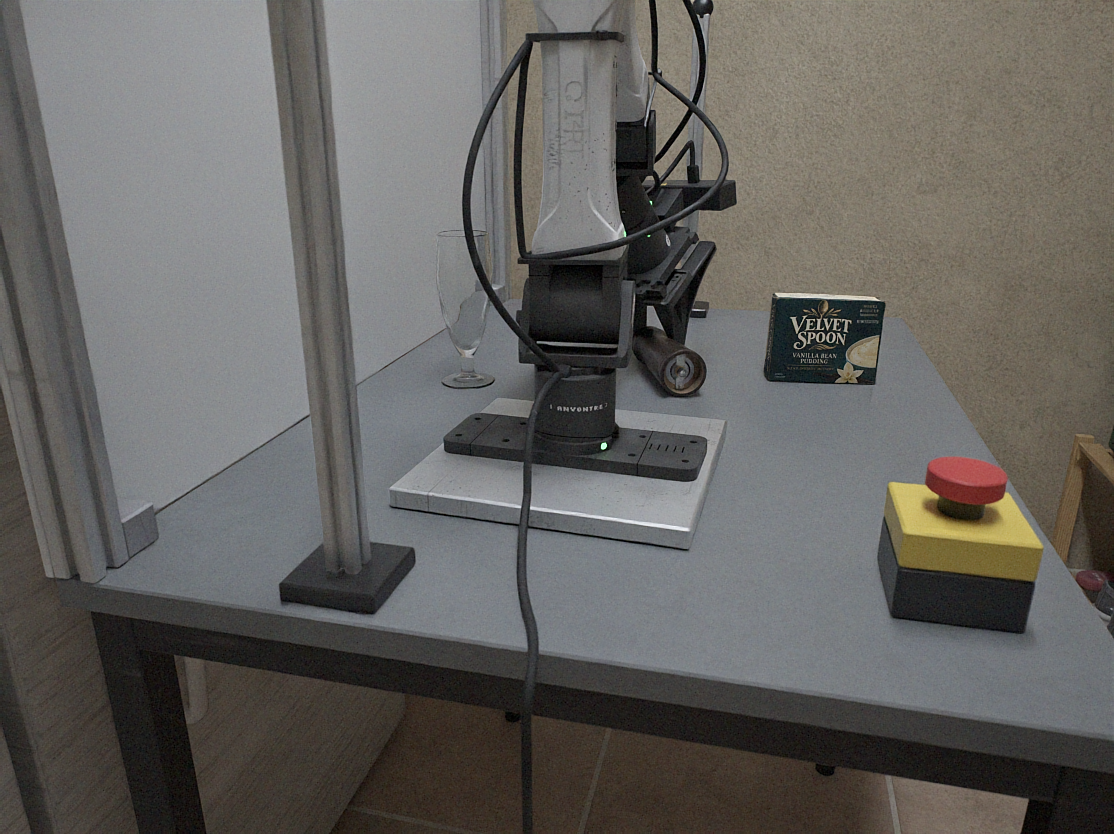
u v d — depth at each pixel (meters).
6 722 0.696
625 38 0.659
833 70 1.656
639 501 0.564
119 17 0.516
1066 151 1.603
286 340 0.730
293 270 0.732
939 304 1.749
